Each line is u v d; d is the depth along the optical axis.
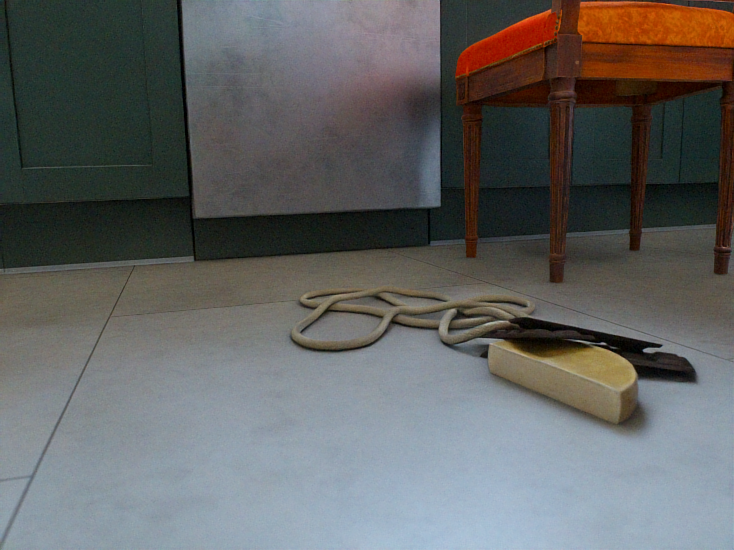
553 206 0.911
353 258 1.278
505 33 1.002
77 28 1.093
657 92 1.167
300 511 0.306
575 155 1.508
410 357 0.567
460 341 0.584
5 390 0.495
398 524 0.292
